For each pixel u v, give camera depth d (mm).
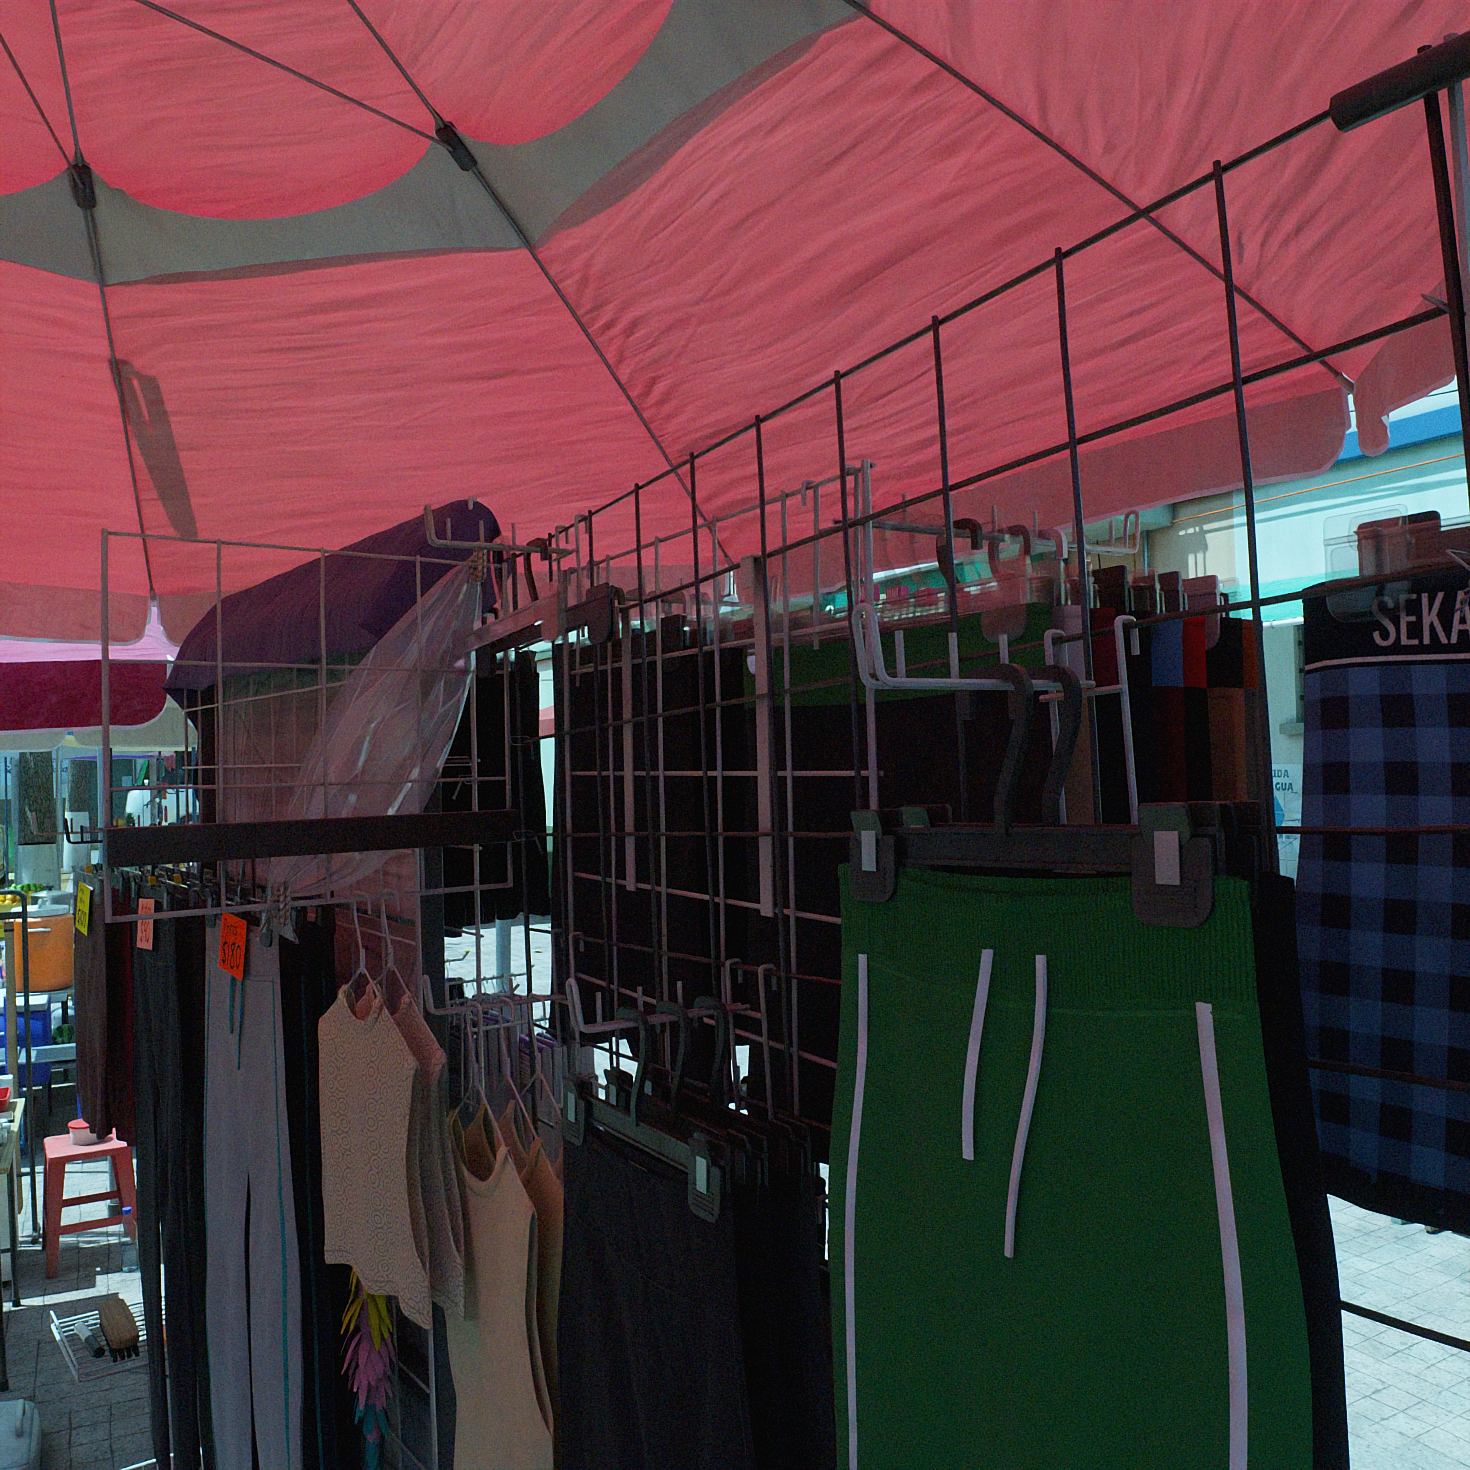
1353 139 1041
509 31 1451
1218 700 800
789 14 1293
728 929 1109
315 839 1153
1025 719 560
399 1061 1130
